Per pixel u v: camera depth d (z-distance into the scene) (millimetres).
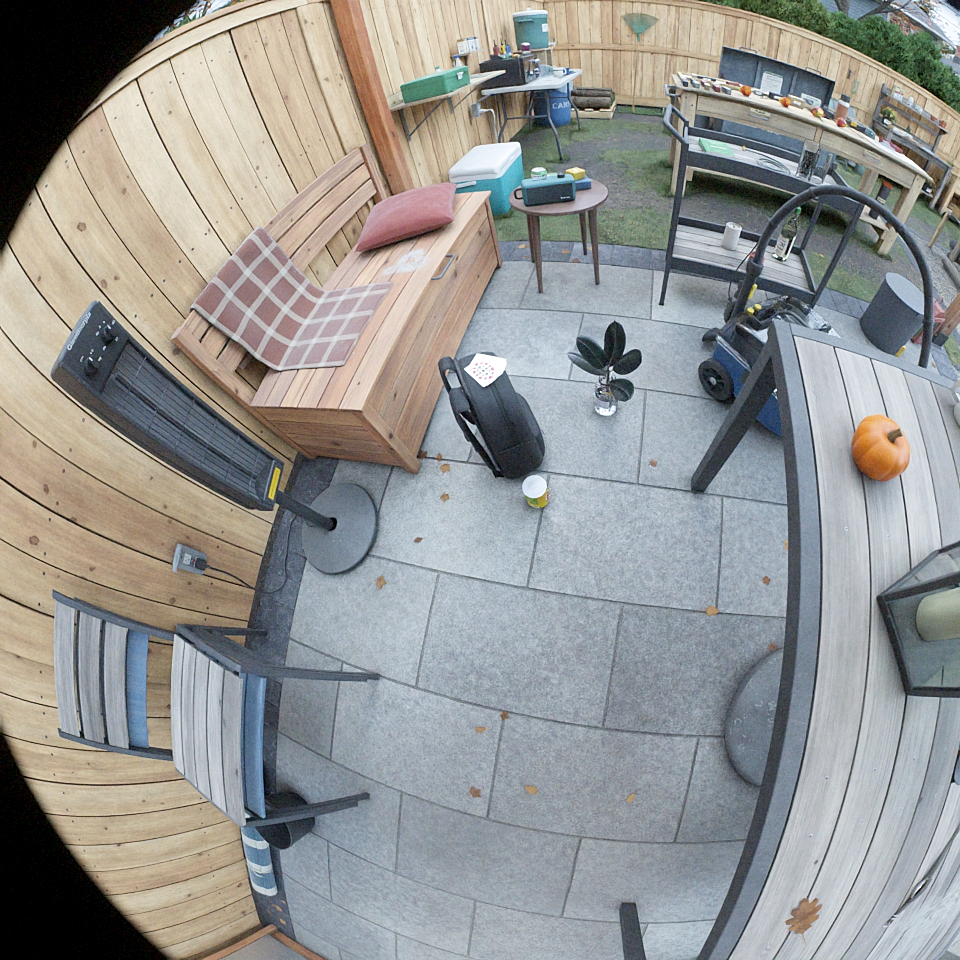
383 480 1341
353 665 1096
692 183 2148
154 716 548
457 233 1218
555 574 1193
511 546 1231
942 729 321
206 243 633
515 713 1039
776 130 1370
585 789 936
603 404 1318
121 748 305
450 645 1119
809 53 1661
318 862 763
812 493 479
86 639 322
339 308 1088
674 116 1838
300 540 1266
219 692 562
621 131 2707
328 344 1021
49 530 264
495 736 1009
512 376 1487
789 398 539
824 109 1353
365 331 1037
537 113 2665
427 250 1187
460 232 1223
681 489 1278
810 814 314
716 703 1016
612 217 1925
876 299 1385
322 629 1139
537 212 1231
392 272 1151
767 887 272
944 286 1831
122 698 382
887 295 1284
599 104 2834
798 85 1845
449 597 1176
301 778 916
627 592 1162
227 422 673
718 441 978
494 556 1221
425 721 1026
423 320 1183
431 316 1229
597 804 914
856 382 550
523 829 884
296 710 1021
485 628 1137
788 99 1188
